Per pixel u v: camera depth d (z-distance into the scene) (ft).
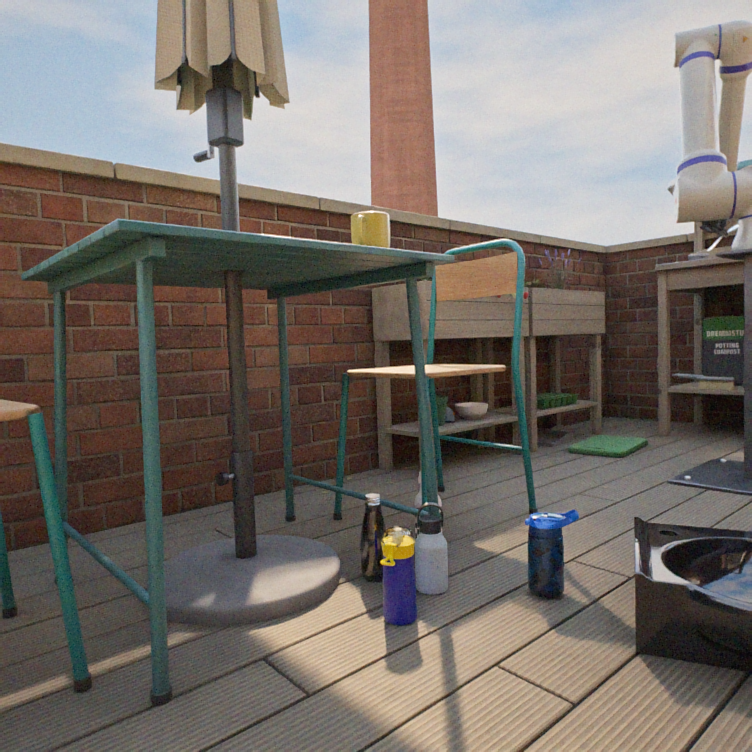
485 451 8.975
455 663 3.139
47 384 5.326
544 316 8.801
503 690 2.886
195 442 6.300
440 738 2.554
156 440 2.896
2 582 3.823
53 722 2.755
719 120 7.399
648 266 11.472
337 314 7.520
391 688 2.933
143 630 3.626
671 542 3.659
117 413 5.741
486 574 4.307
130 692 2.976
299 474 7.186
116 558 4.894
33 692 3.002
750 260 6.491
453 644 3.336
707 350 10.059
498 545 4.901
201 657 3.289
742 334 9.666
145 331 2.885
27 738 2.647
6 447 5.124
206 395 6.372
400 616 3.560
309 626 3.607
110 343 5.683
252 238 3.048
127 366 5.795
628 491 6.437
